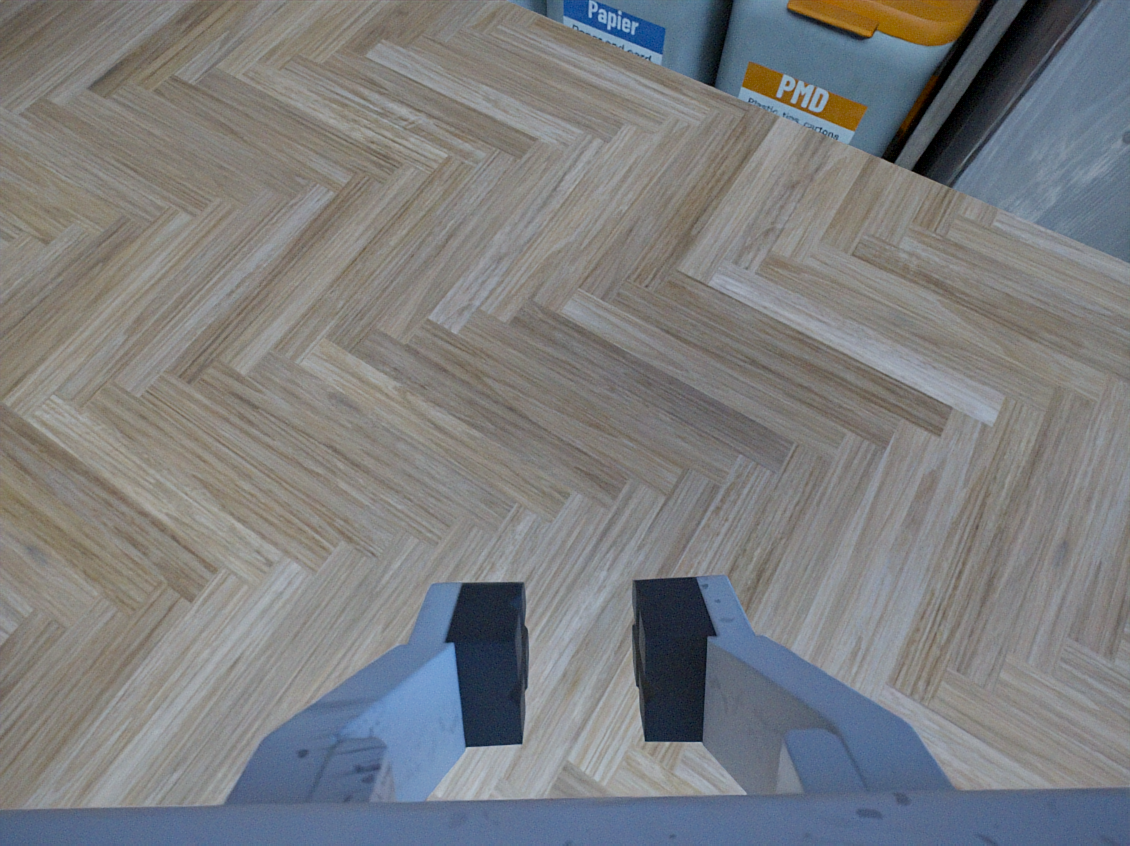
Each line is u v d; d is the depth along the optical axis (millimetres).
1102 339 348
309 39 451
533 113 420
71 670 293
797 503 317
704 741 84
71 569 311
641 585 92
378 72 437
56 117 426
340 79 435
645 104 421
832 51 714
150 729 283
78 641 298
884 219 382
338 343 356
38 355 357
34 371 353
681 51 822
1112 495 315
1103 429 328
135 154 413
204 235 387
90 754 280
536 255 376
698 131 411
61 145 417
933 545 307
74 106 430
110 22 461
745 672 74
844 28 663
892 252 373
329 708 68
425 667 75
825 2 672
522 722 86
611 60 437
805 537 310
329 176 402
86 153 414
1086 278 363
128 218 393
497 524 315
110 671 293
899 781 56
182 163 409
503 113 420
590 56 439
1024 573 302
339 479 326
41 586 308
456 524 316
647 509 317
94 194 400
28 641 298
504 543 312
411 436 334
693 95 423
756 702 73
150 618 301
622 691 285
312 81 435
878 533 310
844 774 57
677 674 82
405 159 407
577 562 307
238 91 432
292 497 323
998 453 324
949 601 297
